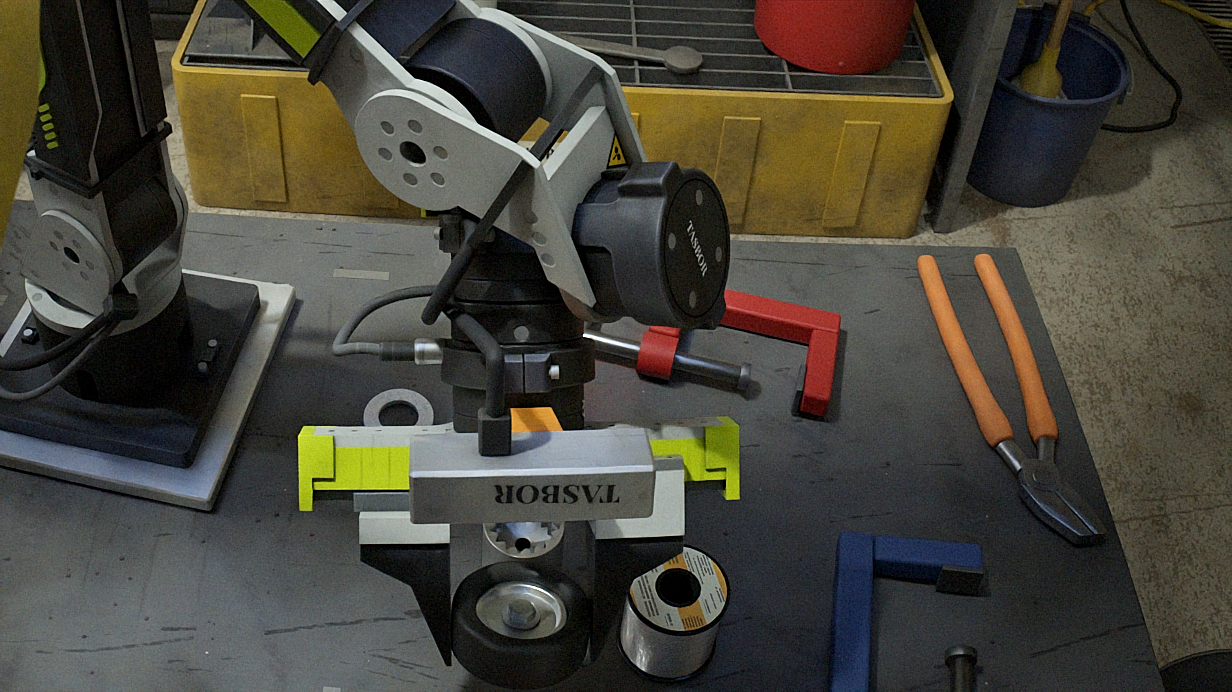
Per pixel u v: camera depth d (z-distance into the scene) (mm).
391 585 665
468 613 499
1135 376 1819
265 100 2031
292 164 2110
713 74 2021
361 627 643
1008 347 795
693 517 700
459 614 499
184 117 2078
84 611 646
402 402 770
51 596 653
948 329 800
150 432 718
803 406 753
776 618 642
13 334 800
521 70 501
